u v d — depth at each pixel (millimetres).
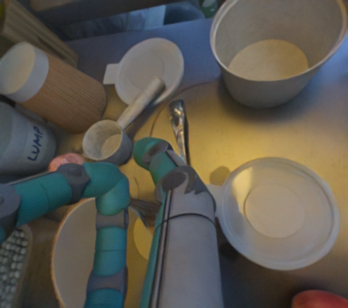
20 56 241
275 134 230
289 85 179
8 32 258
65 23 429
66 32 519
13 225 74
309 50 222
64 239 172
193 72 282
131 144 285
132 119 267
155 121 287
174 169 75
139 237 255
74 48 380
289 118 228
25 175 357
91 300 90
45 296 248
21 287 209
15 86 232
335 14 173
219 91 263
